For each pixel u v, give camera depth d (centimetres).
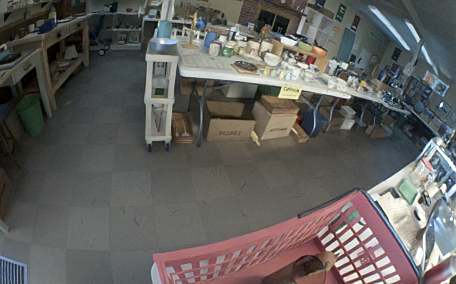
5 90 88.5
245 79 128.7
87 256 70.3
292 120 203.4
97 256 73.3
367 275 26.8
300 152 200.8
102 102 180.6
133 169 129.7
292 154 194.4
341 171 192.3
